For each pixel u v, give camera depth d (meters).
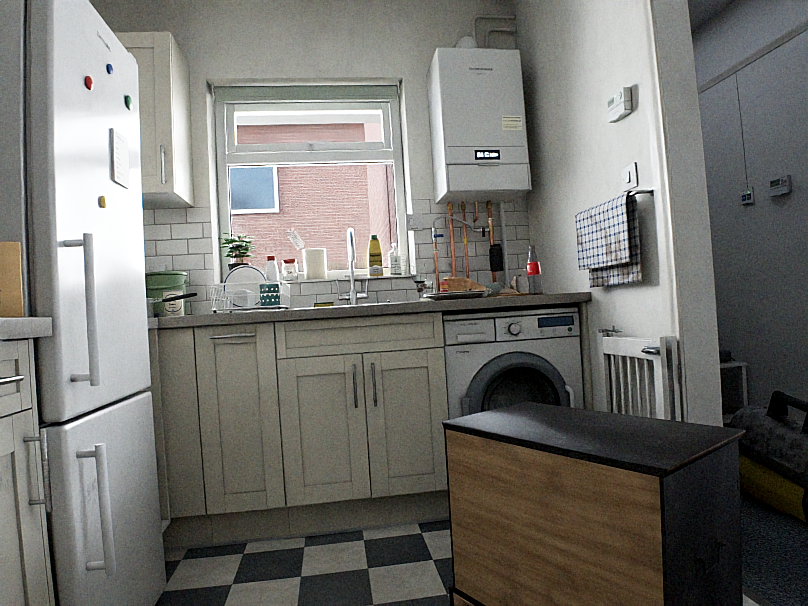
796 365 2.615
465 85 2.392
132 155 1.530
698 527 0.987
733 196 2.983
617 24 1.777
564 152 2.260
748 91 2.804
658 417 1.565
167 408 1.886
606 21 1.844
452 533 1.413
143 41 2.149
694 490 0.981
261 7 2.543
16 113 1.051
